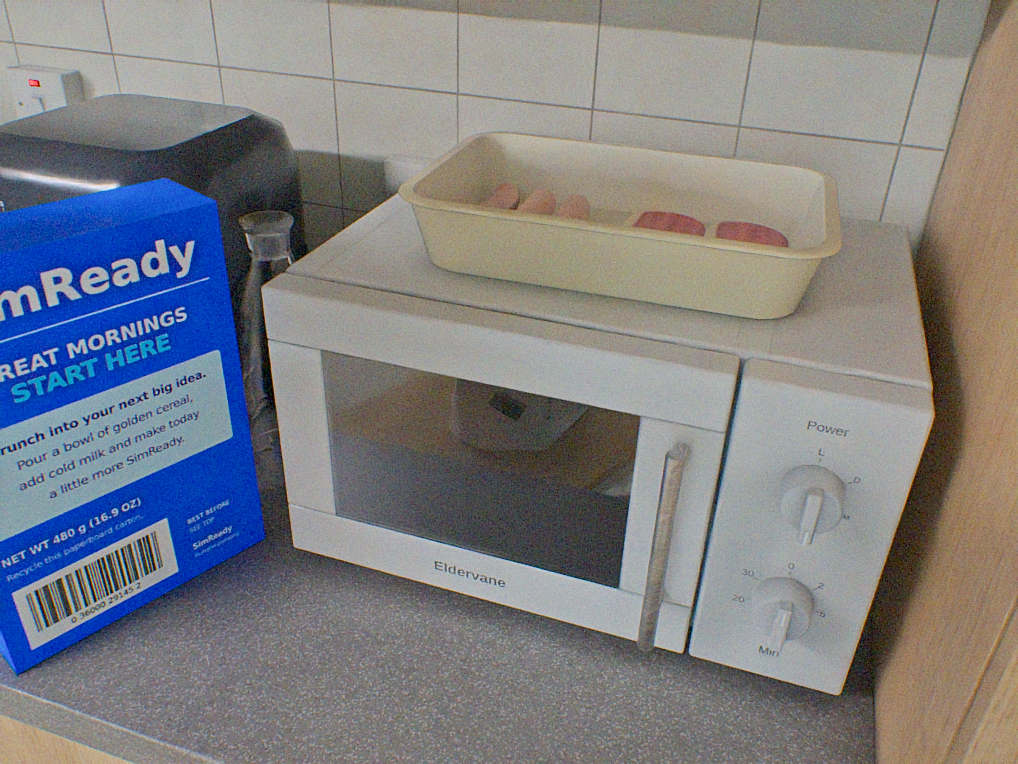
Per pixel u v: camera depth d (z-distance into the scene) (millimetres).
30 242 530
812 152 854
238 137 814
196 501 692
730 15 819
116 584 664
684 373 536
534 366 569
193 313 626
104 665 639
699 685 644
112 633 666
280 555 748
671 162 730
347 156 1023
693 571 609
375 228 713
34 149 751
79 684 624
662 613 637
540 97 915
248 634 670
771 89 839
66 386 575
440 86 945
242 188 798
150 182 636
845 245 719
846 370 536
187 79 1042
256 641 664
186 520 691
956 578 490
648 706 626
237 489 719
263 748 585
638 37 855
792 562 578
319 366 629
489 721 610
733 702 632
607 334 567
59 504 603
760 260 556
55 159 740
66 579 629
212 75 1029
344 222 1068
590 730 607
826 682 618
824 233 577
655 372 542
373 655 657
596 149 744
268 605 697
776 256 544
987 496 463
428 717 611
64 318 557
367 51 952
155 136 777
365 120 993
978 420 511
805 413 523
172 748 584
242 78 1018
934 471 597
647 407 556
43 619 627
